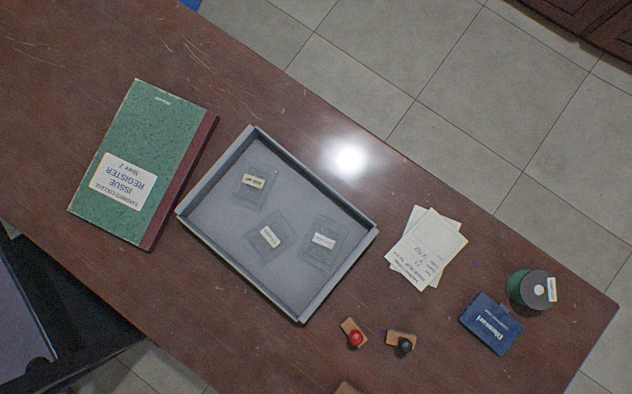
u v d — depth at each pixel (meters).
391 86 1.788
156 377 1.683
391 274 0.793
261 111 0.840
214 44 0.860
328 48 1.818
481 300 0.763
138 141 0.817
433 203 0.805
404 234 0.798
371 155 0.821
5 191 0.840
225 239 0.808
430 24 1.814
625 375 1.619
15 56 0.873
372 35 1.818
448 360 0.771
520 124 1.748
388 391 0.768
